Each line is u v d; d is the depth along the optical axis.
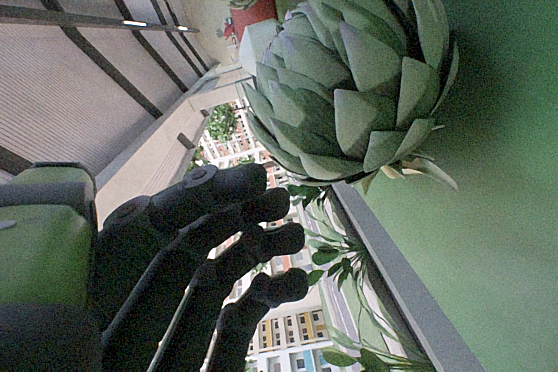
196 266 0.078
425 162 0.084
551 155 0.068
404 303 0.755
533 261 0.082
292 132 0.086
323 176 0.099
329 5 0.069
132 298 0.059
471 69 0.087
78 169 0.057
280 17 0.489
